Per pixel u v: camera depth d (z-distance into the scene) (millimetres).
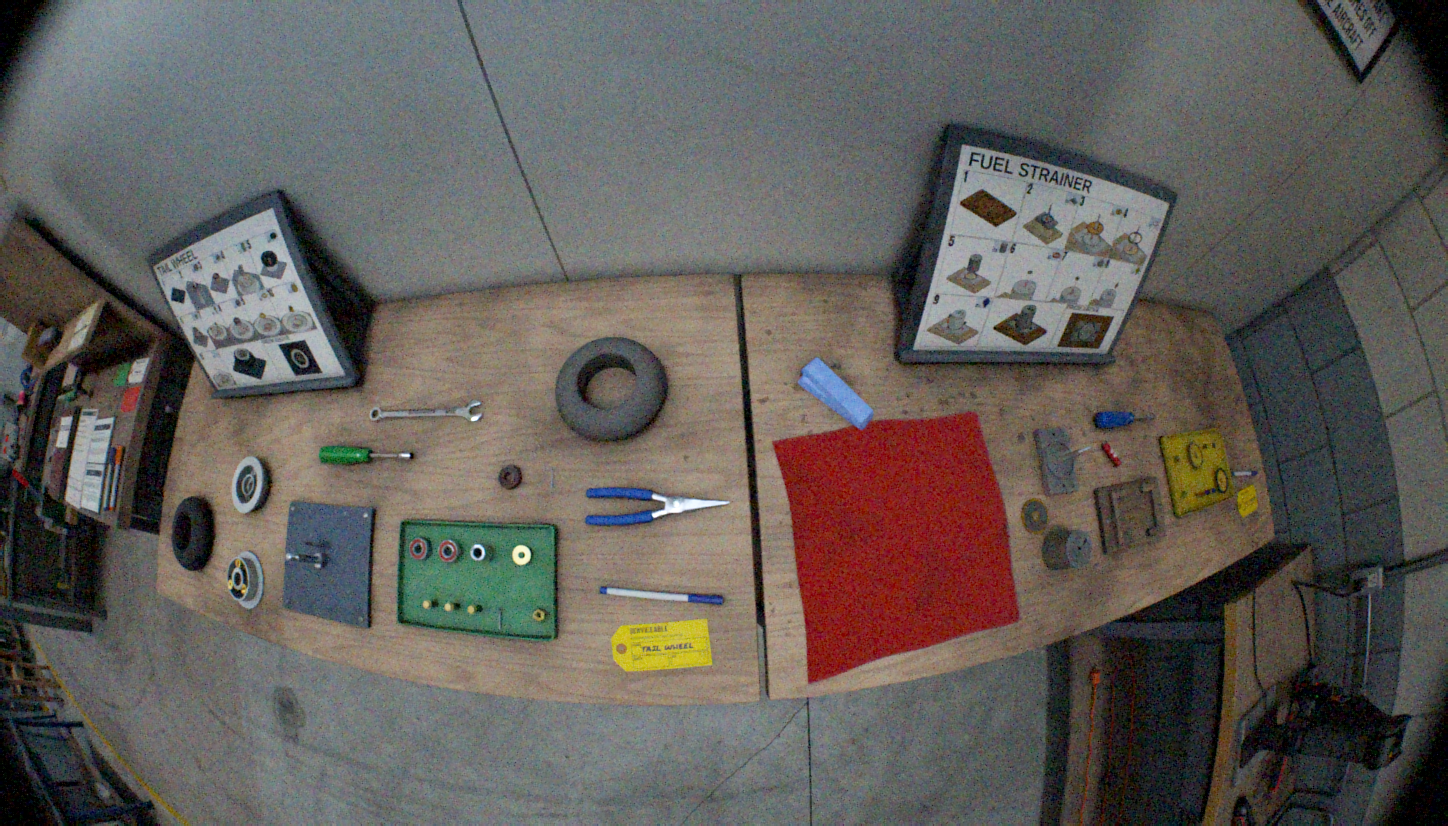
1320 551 476
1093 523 573
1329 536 452
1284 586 481
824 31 329
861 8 301
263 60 225
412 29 270
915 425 623
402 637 499
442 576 531
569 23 307
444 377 634
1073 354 640
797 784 1134
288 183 388
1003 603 534
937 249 525
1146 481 585
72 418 420
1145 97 312
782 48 349
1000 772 1112
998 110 392
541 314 673
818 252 661
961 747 1160
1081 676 1038
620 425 572
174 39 130
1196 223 487
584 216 563
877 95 397
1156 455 614
